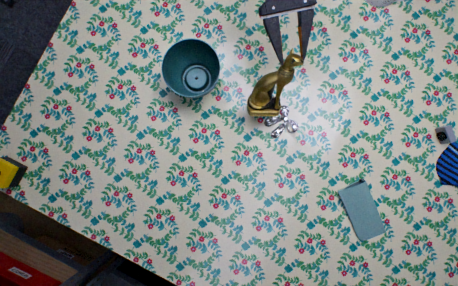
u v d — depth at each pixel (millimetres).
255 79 786
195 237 769
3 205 1552
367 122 783
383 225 755
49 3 1720
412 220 773
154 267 765
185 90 763
